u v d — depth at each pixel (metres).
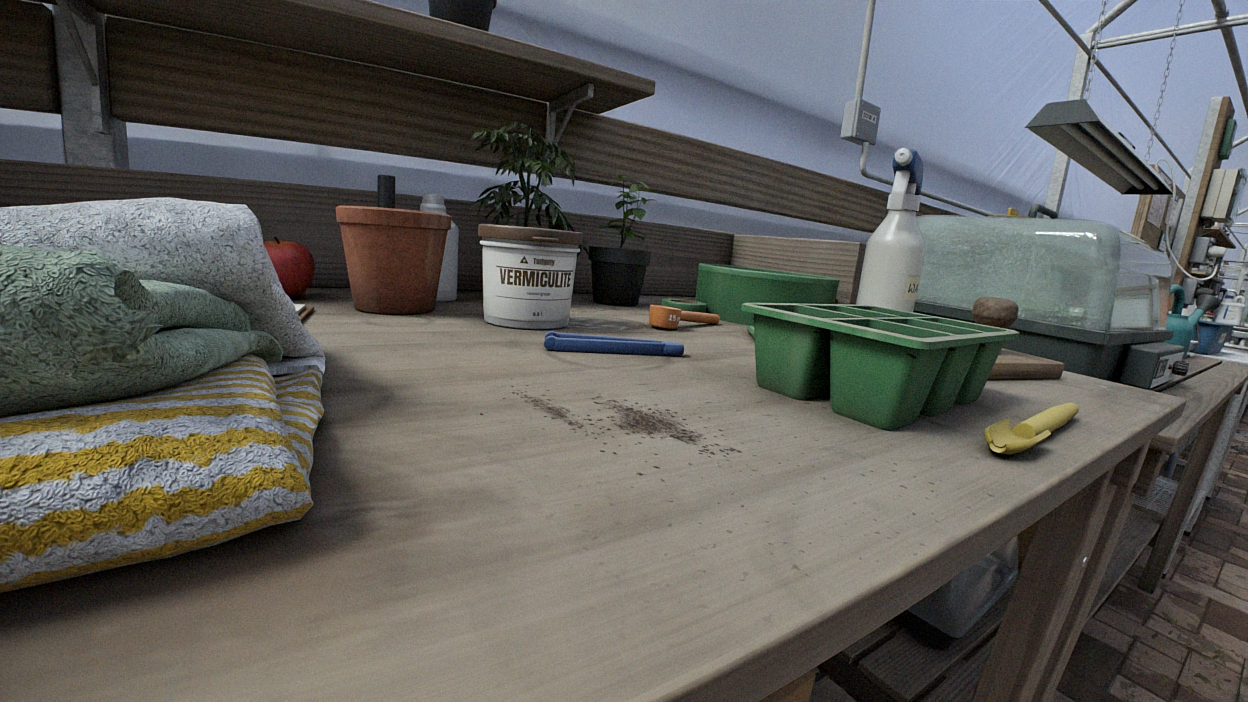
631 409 0.263
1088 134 1.113
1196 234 1.407
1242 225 4.943
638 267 0.690
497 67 0.622
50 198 0.459
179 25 0.516
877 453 0.234
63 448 0.097
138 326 0.111
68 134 0.507
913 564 0.147
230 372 0.166
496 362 0.336
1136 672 1.143
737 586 0.130
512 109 0.753
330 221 0.605
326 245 0.610
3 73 0.458
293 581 0.113
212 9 0.472
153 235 0.170
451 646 0.101
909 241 0.571
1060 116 0.966
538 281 0.450
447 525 0.145
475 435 0.212
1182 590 1.496
